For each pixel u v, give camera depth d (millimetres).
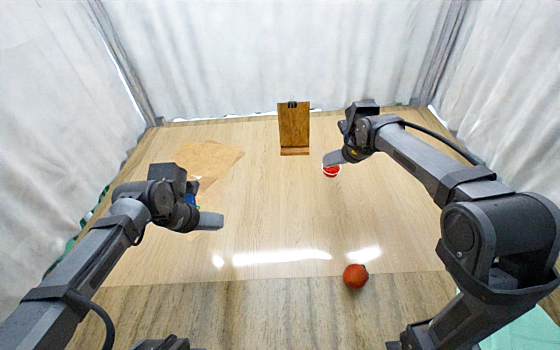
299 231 744
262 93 1173
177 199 447
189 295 633
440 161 328
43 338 216
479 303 265
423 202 788
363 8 949
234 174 944
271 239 732
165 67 1080
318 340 544
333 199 823
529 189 718
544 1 646
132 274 684
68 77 807
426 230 717
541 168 693
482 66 865
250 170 953
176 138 1146
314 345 538
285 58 1078
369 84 1167
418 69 1106
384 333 545
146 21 960
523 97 735
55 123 759
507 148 782
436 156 341
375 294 604
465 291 282
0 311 584
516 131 749
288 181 897
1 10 622
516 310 249
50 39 745
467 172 291
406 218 750
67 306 240
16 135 646
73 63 844
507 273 276
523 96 734
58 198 760
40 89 716
